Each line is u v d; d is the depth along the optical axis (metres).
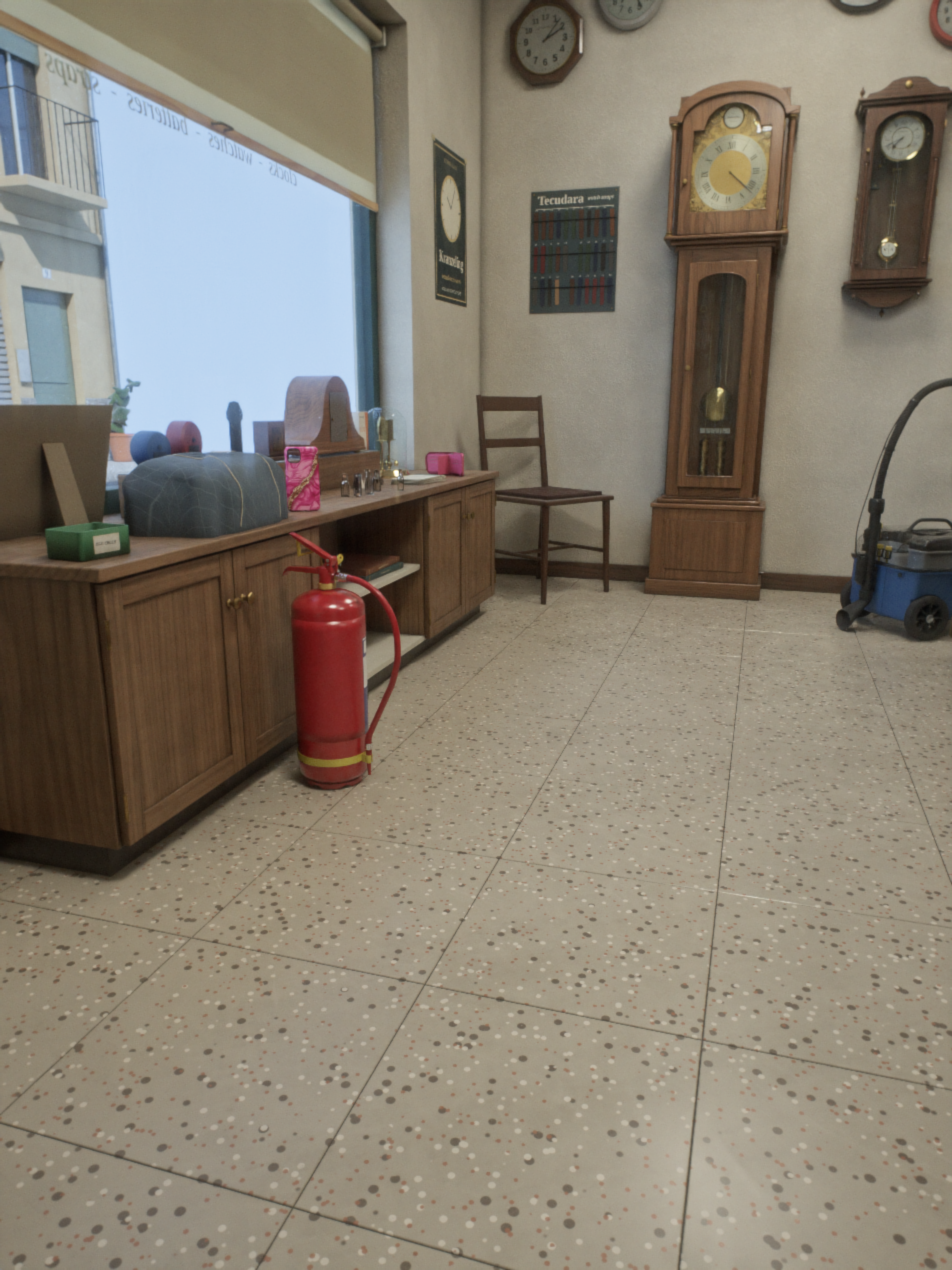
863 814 1.886
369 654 2.753
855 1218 0.949
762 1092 1.122
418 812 1.890
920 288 3.628
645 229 3.975
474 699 2.614
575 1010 1.273
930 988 1.323
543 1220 0.945
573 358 4.201
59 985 1.324
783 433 4.009
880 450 3.910
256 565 1.917
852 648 3.174
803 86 3.670
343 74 3.052
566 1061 1.174
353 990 1.315
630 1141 1.047
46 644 1.515
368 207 3.298
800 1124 1.072
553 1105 1.101
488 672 2.878
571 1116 1.084
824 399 3.927
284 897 1.562
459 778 2.062
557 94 3.949
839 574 4.083
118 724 1.525
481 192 4.143
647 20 3.755
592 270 4.078
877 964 1.380
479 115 4.041
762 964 1.379
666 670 2.905
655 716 2.476
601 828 1.820
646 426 4.177
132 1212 0.953
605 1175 1.001
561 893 1.578
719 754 2.208
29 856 1.676
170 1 2.181
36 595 1.496
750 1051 1.193
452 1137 1.052
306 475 2.185
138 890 1.584
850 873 1.648
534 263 4.143
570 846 1.746
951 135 3.562
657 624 3.513
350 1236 0.927
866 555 3.362
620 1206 0.962
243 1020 1.250
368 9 3.113
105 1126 1.066
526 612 3.709
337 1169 1.008
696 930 1.468
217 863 1.677
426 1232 0.931
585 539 4.391
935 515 3.908
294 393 2.713
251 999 1.295
